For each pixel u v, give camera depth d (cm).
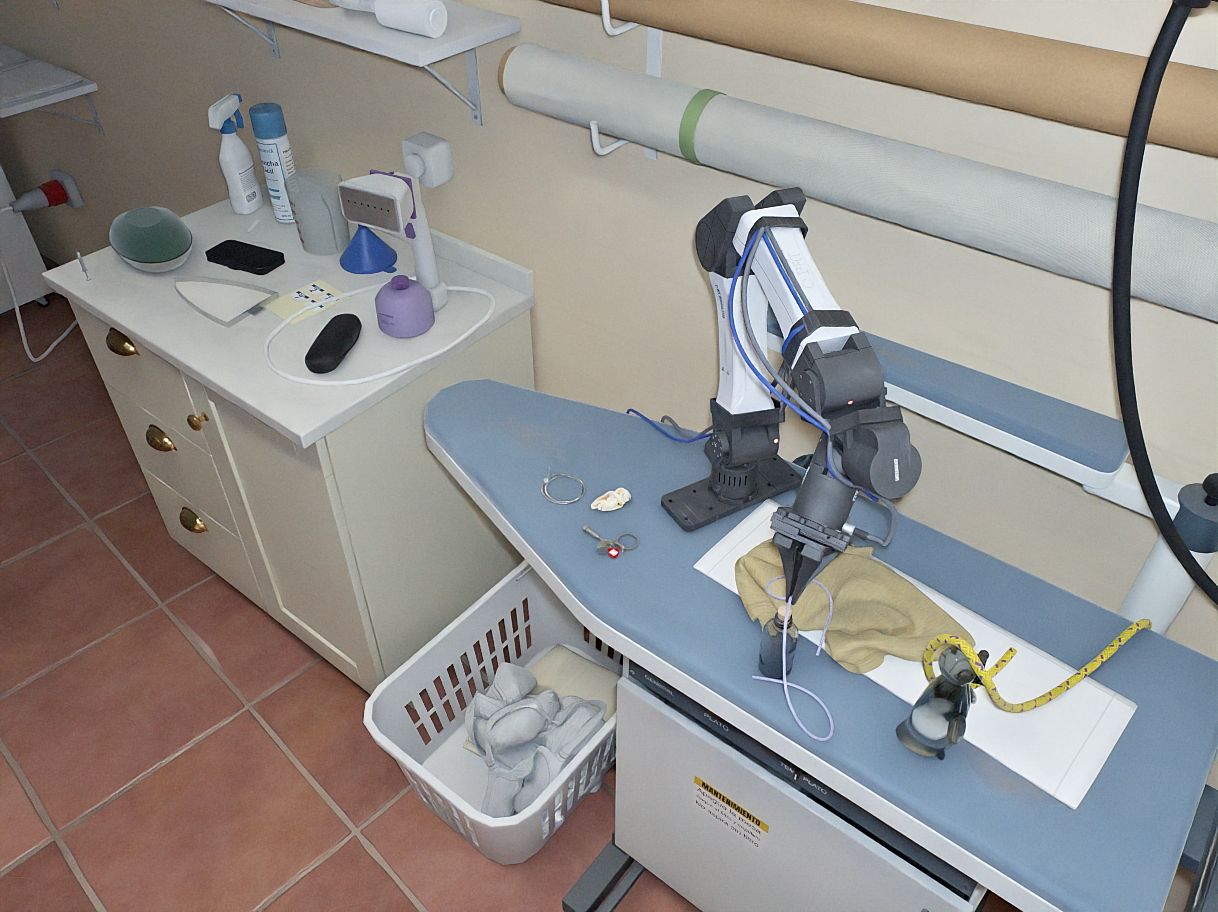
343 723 208.2
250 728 207.3
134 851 186.3
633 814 163.4
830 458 93.5
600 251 165.6
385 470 169.4
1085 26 101.7
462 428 144.1
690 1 119.4
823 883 134.8
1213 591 106.1
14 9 261.3
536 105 142.4
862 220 130.3
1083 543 134.6
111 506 261.1
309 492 165.7
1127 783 99.0
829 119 125.7
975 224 108.4
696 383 167.5
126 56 235.7
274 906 178.1
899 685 108.1
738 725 110.3
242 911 177.4
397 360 164.9
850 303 138.4
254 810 192.7
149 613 232.3
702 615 116.1
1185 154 102.0
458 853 185.7
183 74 223.1
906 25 105.6
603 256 165.8
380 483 169.8
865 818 123.1
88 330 195.7
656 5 122.4
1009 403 120.0
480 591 212.4
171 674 218.3
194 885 181.2
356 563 174.3
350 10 153.0
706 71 133.7
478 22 148.2
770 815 134.4
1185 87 91.8
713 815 145.0
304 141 205.8
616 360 177.9
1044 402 120.1
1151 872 91.8
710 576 120.8
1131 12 98.5
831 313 96.5
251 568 210.1
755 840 140.7
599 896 173.9
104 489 266.4
